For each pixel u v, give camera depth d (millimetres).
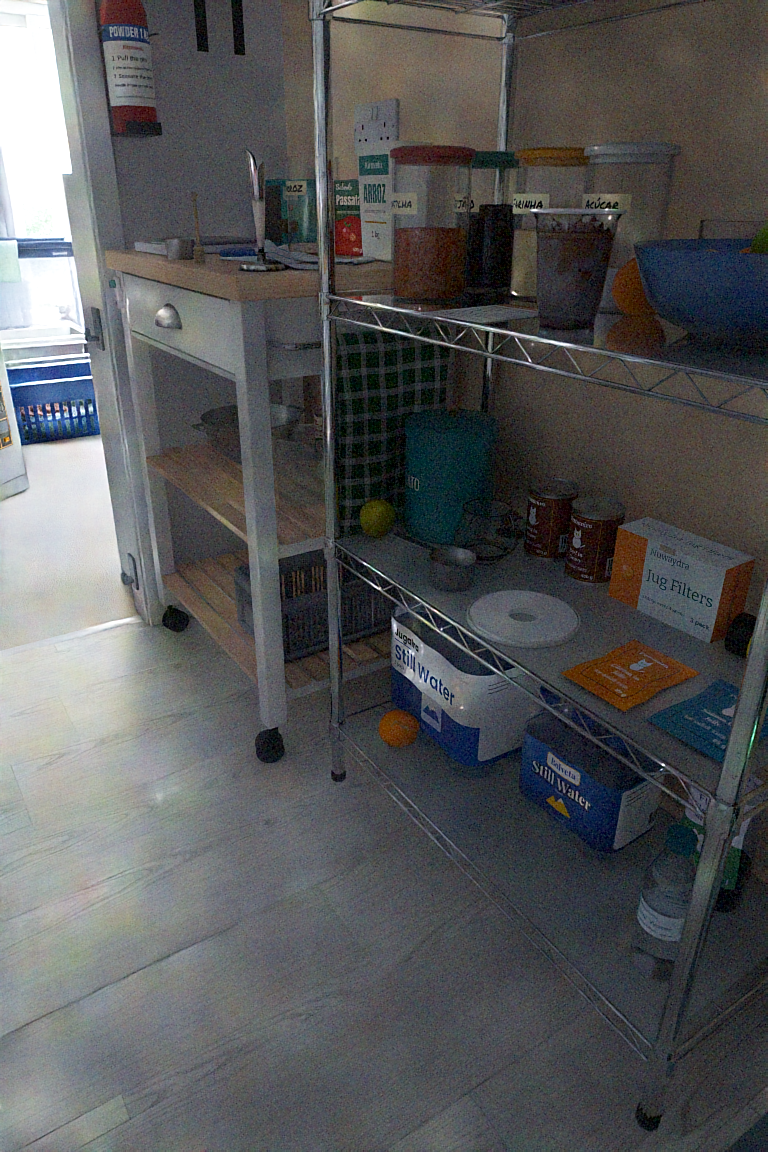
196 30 1582
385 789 1344
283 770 1544
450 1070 1017
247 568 1659
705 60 947
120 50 1484
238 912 1239
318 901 1259
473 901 1260
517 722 1310
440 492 1242
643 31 1005
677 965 840
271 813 1437
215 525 2058
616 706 869
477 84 1265
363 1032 1063
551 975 1141
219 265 1323
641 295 900
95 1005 1097
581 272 810
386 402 1300
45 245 4884
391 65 1431
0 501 2874
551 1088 997
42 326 5060
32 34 5153
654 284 738
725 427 1038
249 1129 952
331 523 1285
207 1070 1016
